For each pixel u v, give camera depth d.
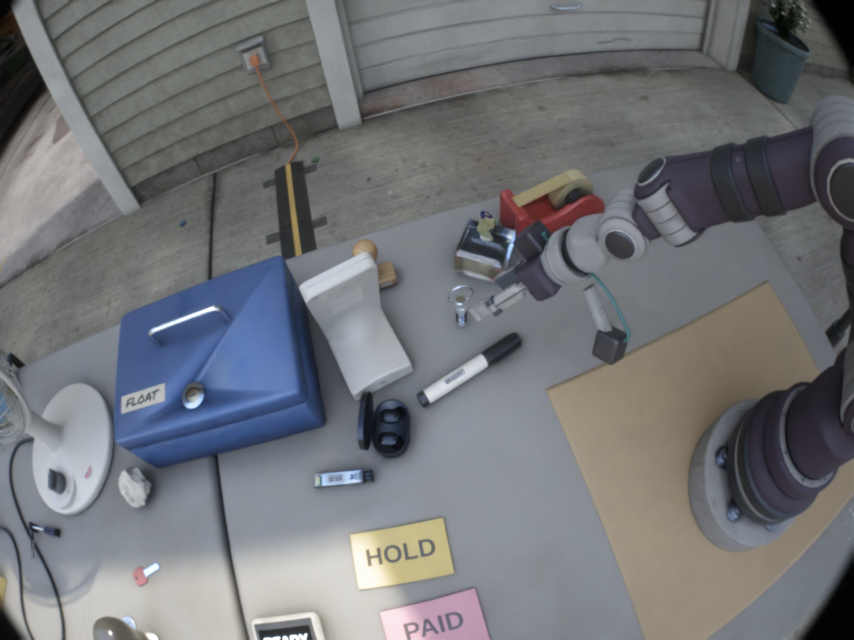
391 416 0.500
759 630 0.302
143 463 0.517
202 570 0.439
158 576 0.434
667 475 0.436
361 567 0.432
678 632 0.337
